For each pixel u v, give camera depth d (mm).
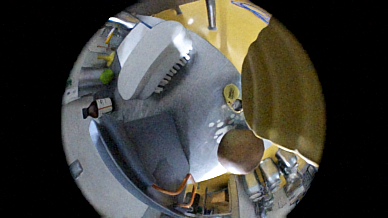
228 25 524
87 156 88
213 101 142
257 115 52
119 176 85
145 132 78
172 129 151
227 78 124
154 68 81
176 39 59
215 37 679
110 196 82
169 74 129
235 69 115
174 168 124
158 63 78
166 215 2595
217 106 143
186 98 150
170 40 58
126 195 146
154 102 165
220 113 146
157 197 53
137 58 67
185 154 192
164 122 124
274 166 780
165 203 58
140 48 61
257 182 835
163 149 109
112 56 137
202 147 176
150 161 74
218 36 663
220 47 732
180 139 180
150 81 102
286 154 684
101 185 81
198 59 122
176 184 112
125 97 92
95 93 170
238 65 772
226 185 1472
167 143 124
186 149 186
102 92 207
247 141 91
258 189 727
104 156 72
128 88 83
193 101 149
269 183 656
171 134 143
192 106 152
